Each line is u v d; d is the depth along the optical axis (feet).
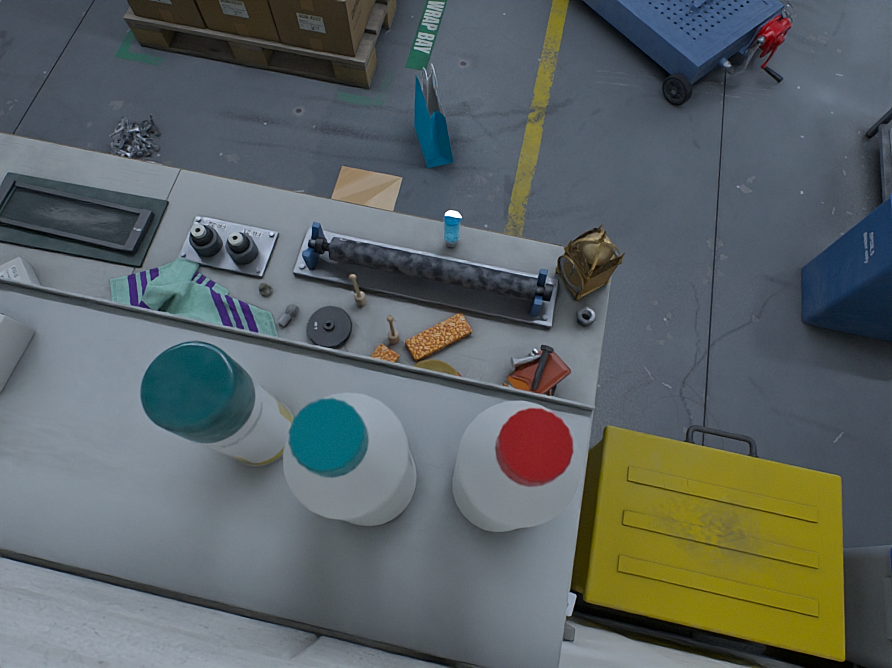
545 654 1.607
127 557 1.669
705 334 6.654
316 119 7.603
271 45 7.429
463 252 3.708
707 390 6.417
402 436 1.258
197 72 7.835
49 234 3.653
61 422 1.802
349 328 3.457
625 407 6.326
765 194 7.355
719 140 7.640
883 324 6.329
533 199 7.245
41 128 7.449
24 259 3.617
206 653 1.187
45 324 1.915
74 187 3.788
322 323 3.464
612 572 3.783
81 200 3.721
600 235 3.222
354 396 1.272
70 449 1.773
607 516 3.907
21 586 1.382
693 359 6.542
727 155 7.557
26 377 1.850
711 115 7.785
